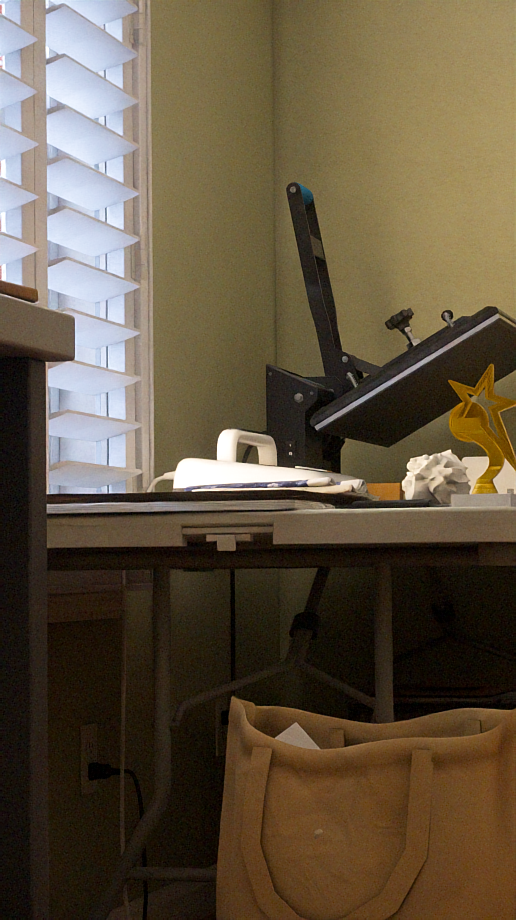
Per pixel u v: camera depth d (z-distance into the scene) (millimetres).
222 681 4378
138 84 3790
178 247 4174
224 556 3063
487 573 4675
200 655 4243
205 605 4282
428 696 4086
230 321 4493
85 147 3625
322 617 4771
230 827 2708
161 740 3075
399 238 4763
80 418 3446
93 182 3562
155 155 4056
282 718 2803
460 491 3234
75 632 3598
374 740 2744
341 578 4763
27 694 1817
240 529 2855
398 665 4719
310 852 2597
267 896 2604
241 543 3773
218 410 4397
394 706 4041
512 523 2782
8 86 3217
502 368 4482
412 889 2516
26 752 1815
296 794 2627
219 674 4359
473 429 2885
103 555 3114
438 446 4717
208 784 4272
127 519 2895
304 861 2597
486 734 2521
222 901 2692
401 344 4751
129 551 3112
